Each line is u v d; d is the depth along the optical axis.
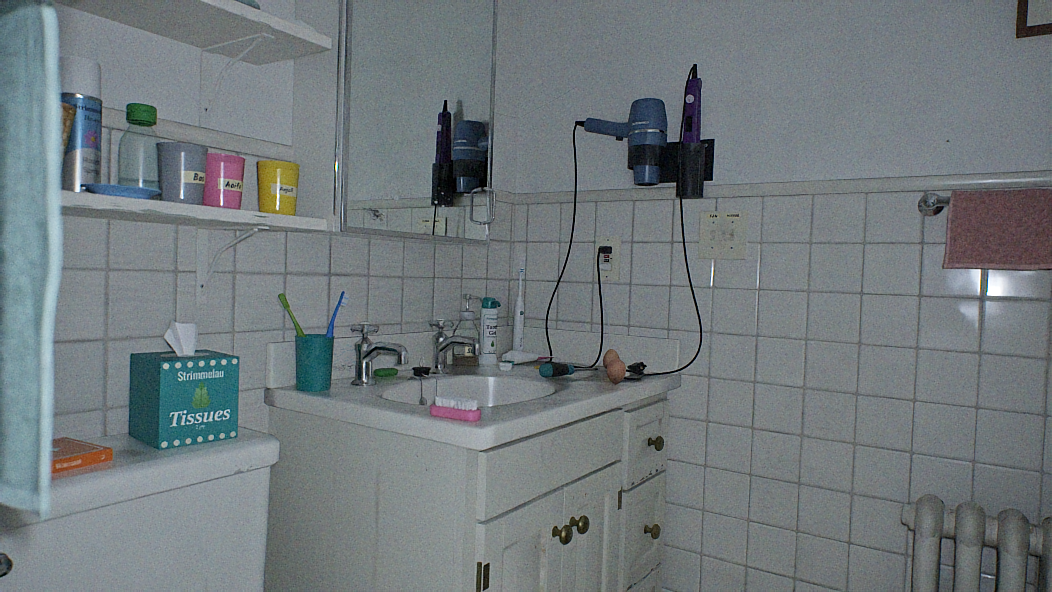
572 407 1.238
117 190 0.887
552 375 1.526
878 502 1.450
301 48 1.140
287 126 1.311
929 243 1.397
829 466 1.503
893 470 1.434
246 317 1.257
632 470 1.507
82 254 1.023
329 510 1.210
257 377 1.282
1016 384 1.318
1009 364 1.324
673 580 1.702
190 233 1.161
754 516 1.592
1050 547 1.139
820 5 1.509
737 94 1.610
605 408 1.349
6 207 0.365
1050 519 1.186
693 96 1.604
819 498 1.514
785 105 1.550
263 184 1.113
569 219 1.861
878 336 1.449
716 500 1.641
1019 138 1.314
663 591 1.717
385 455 1.133
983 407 1.347
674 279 1.697
